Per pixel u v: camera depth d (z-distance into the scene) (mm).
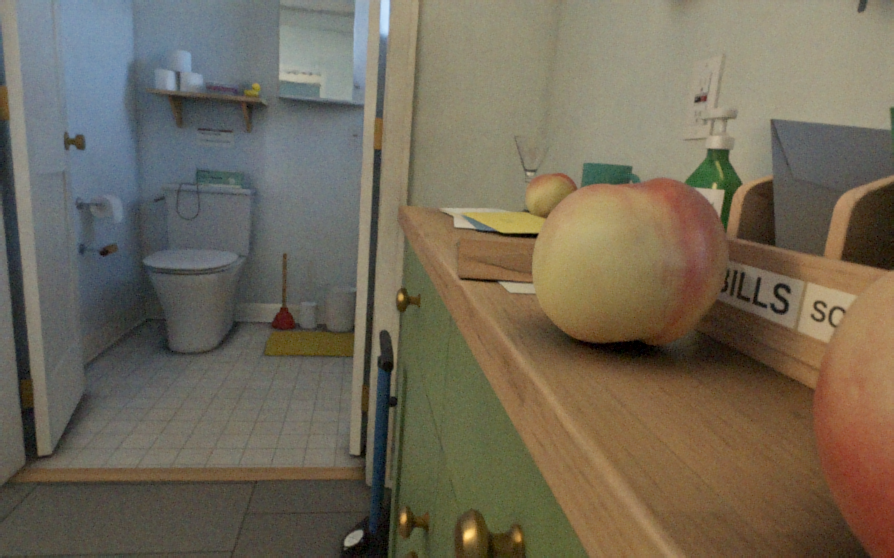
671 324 228
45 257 1712
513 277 383
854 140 269
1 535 1377
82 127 2394
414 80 1475
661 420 178
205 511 1526
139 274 3092
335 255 3259
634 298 222
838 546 121
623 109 1096
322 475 1733
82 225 2431
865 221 214
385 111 1482
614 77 1141
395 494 1024
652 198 229
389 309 1587
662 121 951
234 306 3111
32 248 1584
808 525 128
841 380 101
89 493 1566
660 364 232
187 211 2916
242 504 1568
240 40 2945
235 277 2849
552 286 238
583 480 159
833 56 608
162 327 3030
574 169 1334
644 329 231
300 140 3094
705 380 217
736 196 277
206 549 1382
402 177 1506
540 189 843
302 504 1588
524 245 556
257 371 2523
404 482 943
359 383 1798
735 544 119
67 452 1761
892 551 92
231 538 1428
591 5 1275
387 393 1317
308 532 1472
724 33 796
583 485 159
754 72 731
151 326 3033
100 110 2551
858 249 216
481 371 379
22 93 1498
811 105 635
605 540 144
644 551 125
